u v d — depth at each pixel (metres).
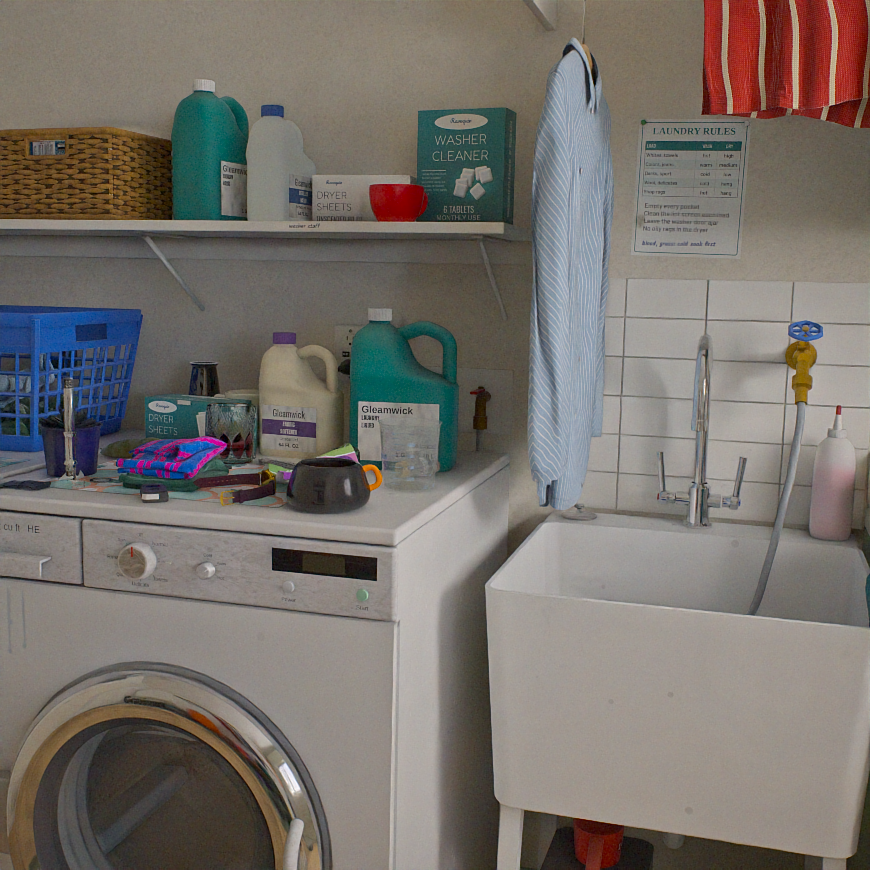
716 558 1.939
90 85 2.315
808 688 1.457
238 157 2.086
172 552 1.492
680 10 1.962
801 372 1.877
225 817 2.015
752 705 1.483
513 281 2.112
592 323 1.923
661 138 1.998
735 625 1.469
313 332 2.244
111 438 2.124
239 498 1.529
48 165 2.079
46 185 2.087
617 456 2.092
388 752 1.443
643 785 1.550
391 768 1.445
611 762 1.558
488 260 1.940
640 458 2.079
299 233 1.970
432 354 2.177
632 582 1.984
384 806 1.455
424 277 2.161
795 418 1.990
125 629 1.535
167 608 1.511
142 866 1.842
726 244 1.988
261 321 2.273
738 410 2.016
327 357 1.931
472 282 2.135
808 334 1.862
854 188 1.918
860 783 1.469
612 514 2.093
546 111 1.555
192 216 2.057
